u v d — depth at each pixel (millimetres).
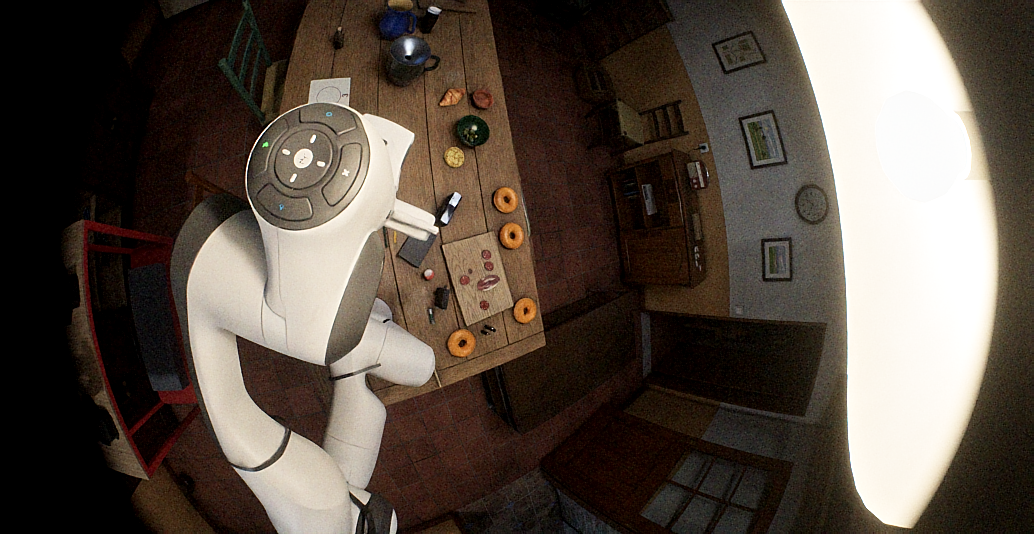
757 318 1789
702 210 2113
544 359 1525
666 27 1788
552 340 1562
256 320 106
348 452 304
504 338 1017
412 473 1400
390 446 1348
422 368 473
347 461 294
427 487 1443
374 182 121
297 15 896
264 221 85
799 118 1161
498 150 1021
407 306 814
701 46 1610
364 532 184
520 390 1423
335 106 104
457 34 902
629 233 2424
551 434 2115
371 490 1205
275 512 91
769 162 1492
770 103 1326
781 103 1246
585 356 1725
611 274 2580
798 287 1449
